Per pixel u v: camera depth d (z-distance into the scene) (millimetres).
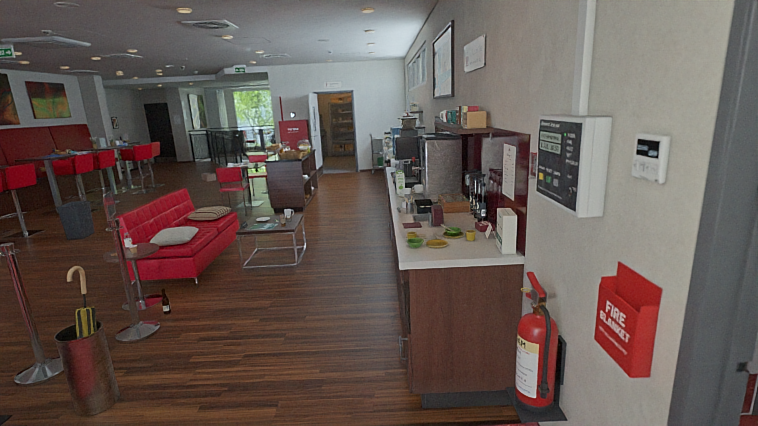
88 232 6179
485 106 2752
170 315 3597
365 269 4391
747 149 838
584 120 1272
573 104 1453
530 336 1634
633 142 1169
